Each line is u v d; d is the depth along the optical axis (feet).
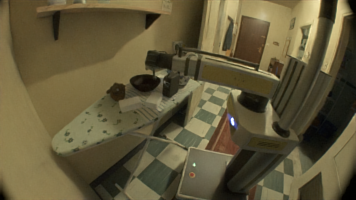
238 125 1.381
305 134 5.216
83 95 2.007
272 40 11.908
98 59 2.034
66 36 1.393
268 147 1.248
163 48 3.509
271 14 10.693
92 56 1.910
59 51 1.387
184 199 2.502
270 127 1.306
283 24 10.321
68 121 1.855
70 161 2.027
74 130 1.296
